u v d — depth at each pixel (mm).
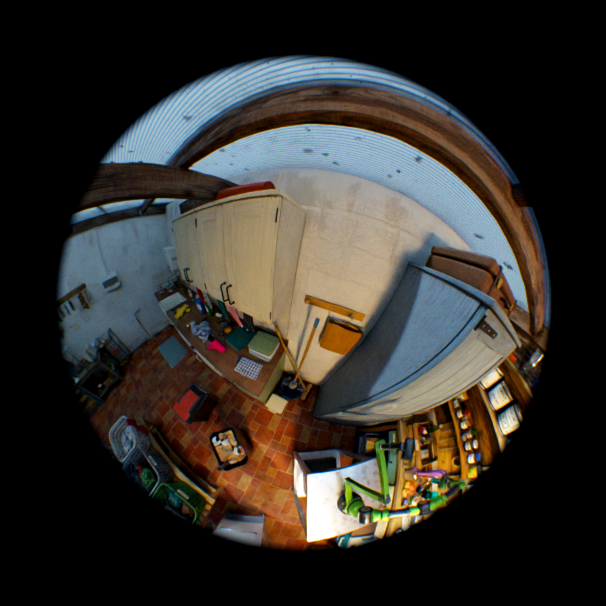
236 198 307
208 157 211
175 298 1419
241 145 194
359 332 769
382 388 381
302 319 940
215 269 560
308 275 736
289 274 632
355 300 707
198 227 441
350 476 224
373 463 277
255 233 381
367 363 620
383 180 293
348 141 153
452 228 254
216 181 335
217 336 1009
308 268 712
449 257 234
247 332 1104
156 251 1024
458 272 193
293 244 535
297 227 500
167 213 858
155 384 688
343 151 210
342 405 638
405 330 398
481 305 88
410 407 375
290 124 80
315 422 1072
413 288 409
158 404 516
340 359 1048
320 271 696
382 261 535
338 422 974
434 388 242
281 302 658
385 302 638
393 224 417
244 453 448
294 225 462
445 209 195
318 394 1398
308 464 508
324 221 536
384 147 120
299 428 983
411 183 211
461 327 141
